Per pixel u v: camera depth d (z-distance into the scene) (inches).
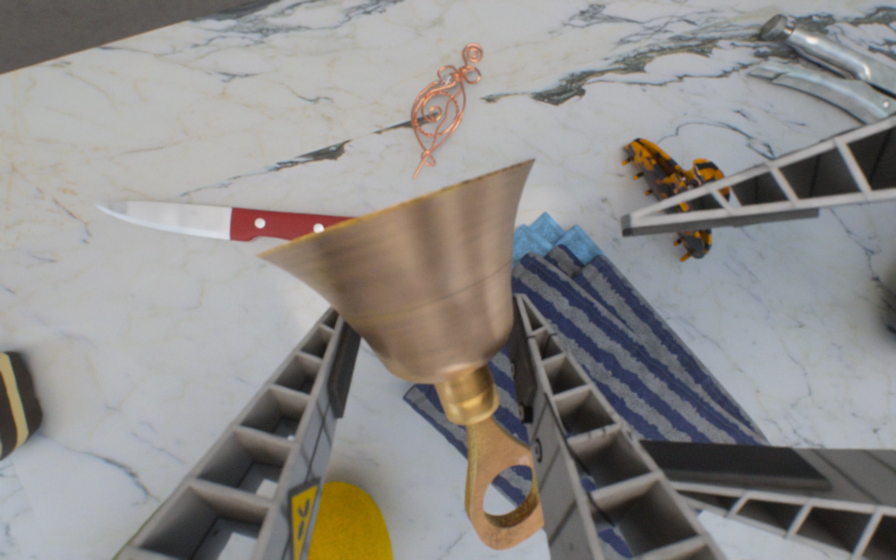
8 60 15.30
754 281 11.73
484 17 10.87
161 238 10.35
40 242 10.11
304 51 10.51
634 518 2.74
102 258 10.24
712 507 2.94
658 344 10.38
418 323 2.78
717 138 11.51
